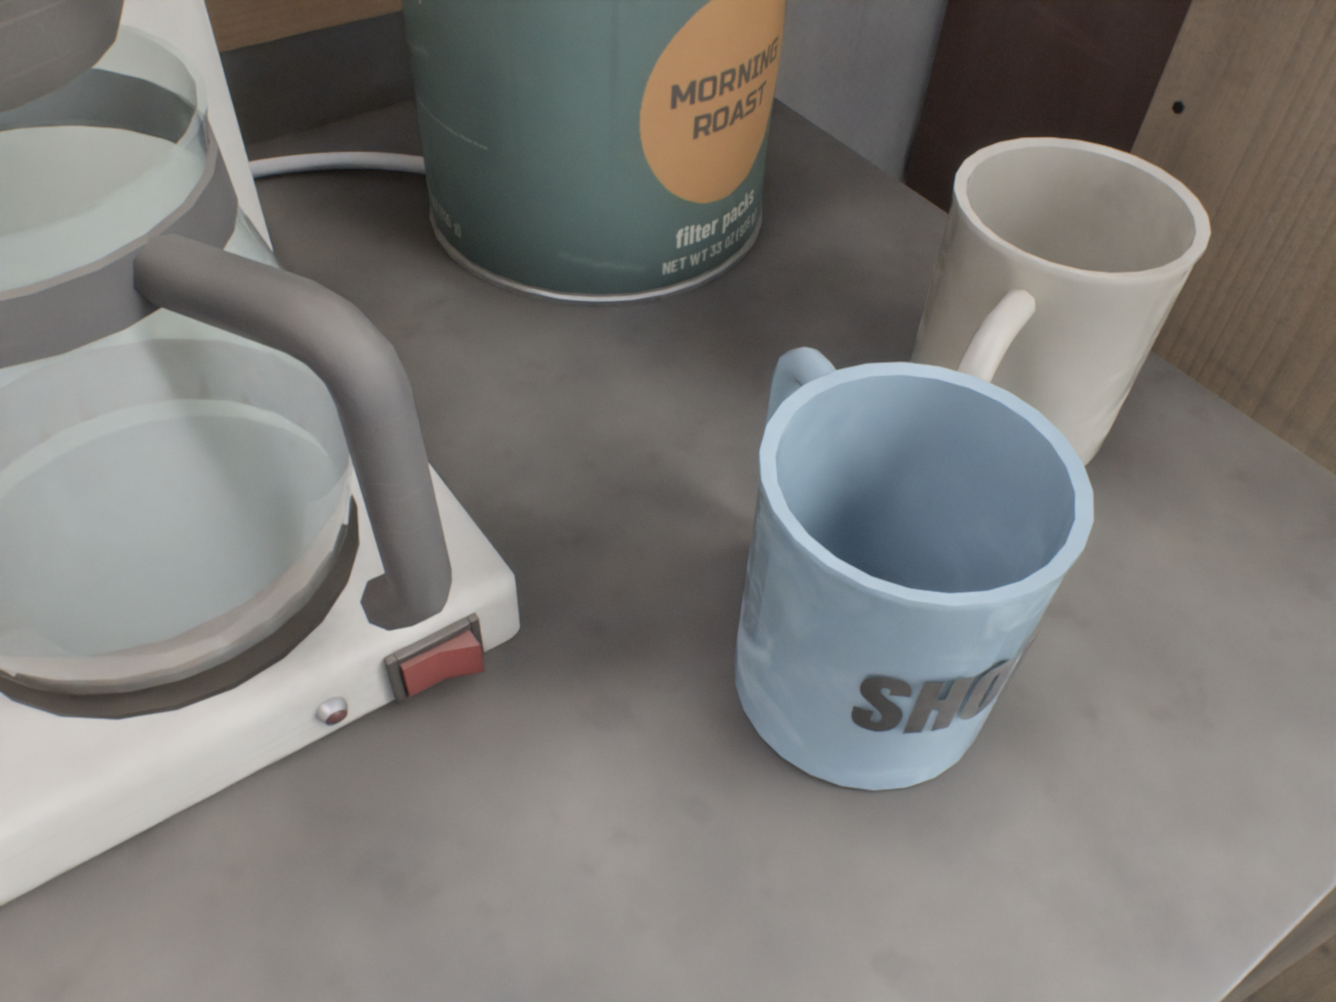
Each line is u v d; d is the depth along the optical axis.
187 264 0.205
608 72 0.378
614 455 0.395
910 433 0.305
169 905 0.279
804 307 0.460
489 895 0.284
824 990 0.272
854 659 0.263
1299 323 0.632
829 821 0.303
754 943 0.279
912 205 0.517
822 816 0.304
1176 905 0.292
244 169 0.347
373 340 0.202
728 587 0.357
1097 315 0.335
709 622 0.347
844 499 0.325
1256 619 0.358
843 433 0.303
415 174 0.515
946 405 0.295
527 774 0.308
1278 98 0.589
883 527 0.335
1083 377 0.356
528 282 0.450
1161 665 0.344
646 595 0.353
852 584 0.242
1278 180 0.608
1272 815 0.311
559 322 0.445
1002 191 0.386
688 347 0.439
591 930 0.280
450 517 0.330
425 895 0.284
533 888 0.286
